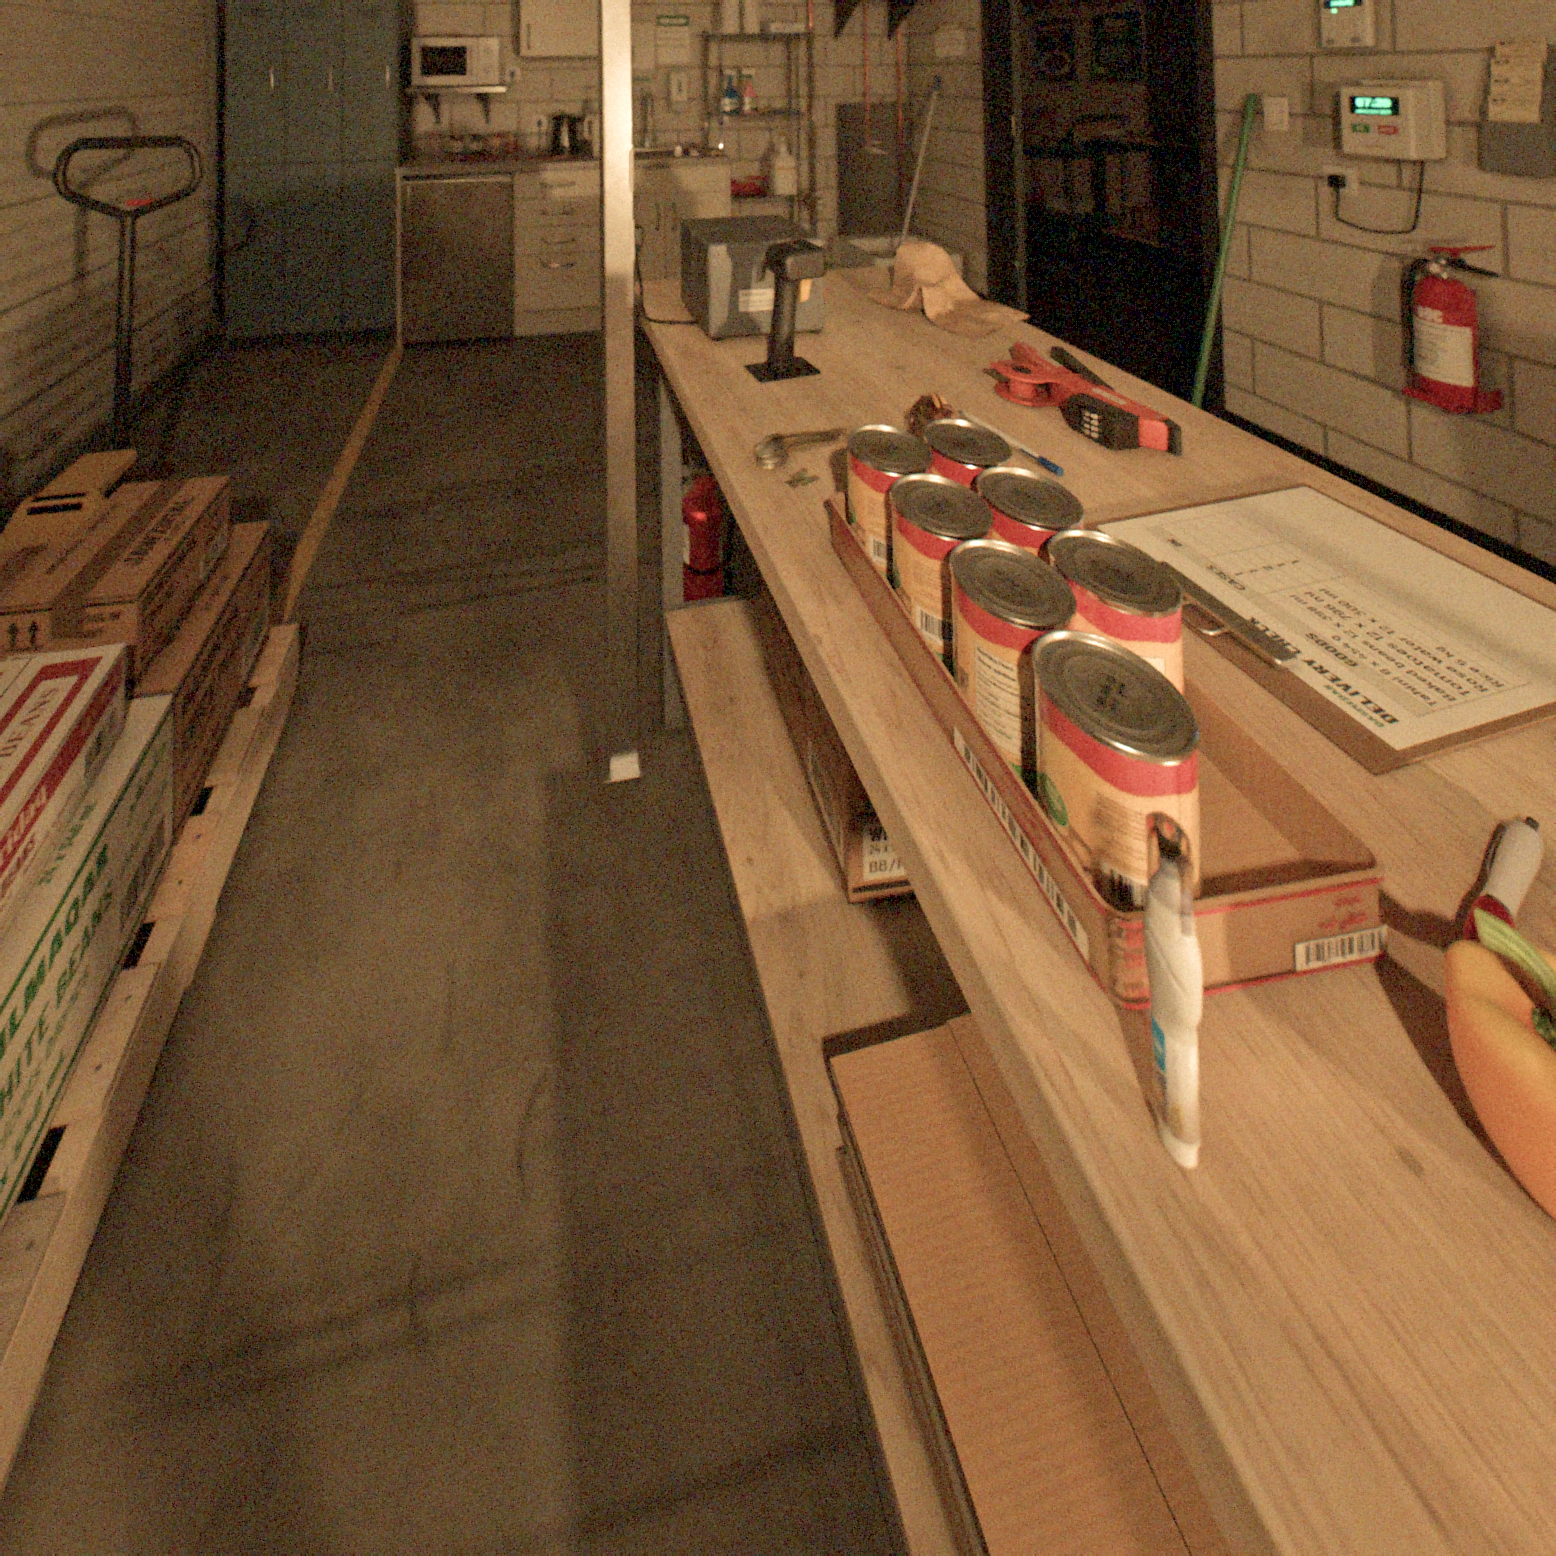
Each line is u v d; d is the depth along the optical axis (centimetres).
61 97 223.4
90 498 138.6
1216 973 32.0
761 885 87.1
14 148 201.3
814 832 93.1
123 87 259.0
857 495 58.1
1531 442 162.7
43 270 212.4
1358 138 186.6
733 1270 72.1
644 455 226.2
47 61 217.9
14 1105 68.8
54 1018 74.6
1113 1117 28.1
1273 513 65.3
